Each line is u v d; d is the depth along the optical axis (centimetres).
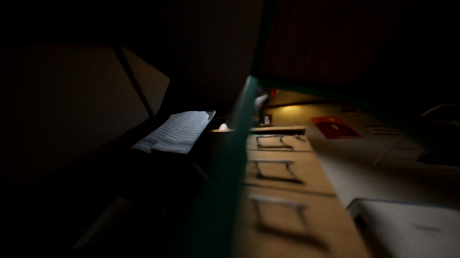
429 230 34.8
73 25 163.4
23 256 44.0
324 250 23.1
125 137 180.4
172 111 277.6
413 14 26.7
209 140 77.3
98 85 36.3
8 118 23.6
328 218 27.0
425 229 35.2
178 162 49.3
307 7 29.7
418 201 64.0
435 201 62.5
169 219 85.9
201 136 58.3
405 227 36.8
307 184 34.4
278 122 164.6
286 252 24.0
